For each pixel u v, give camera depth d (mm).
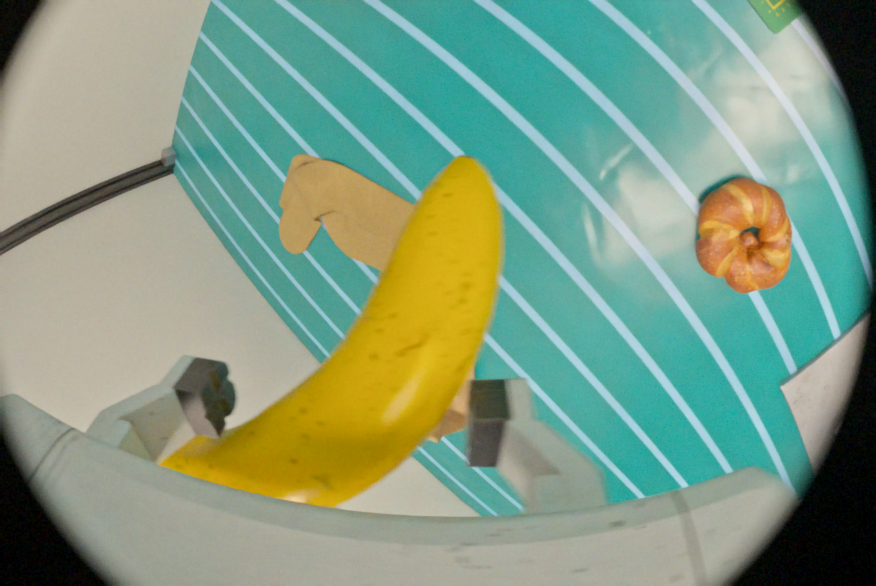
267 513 53
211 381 100
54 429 58
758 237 279
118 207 656
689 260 339
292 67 498
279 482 84
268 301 741
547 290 438
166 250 677
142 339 560
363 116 473
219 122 624
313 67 481
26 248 480
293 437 87
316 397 90
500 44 358
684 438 403
